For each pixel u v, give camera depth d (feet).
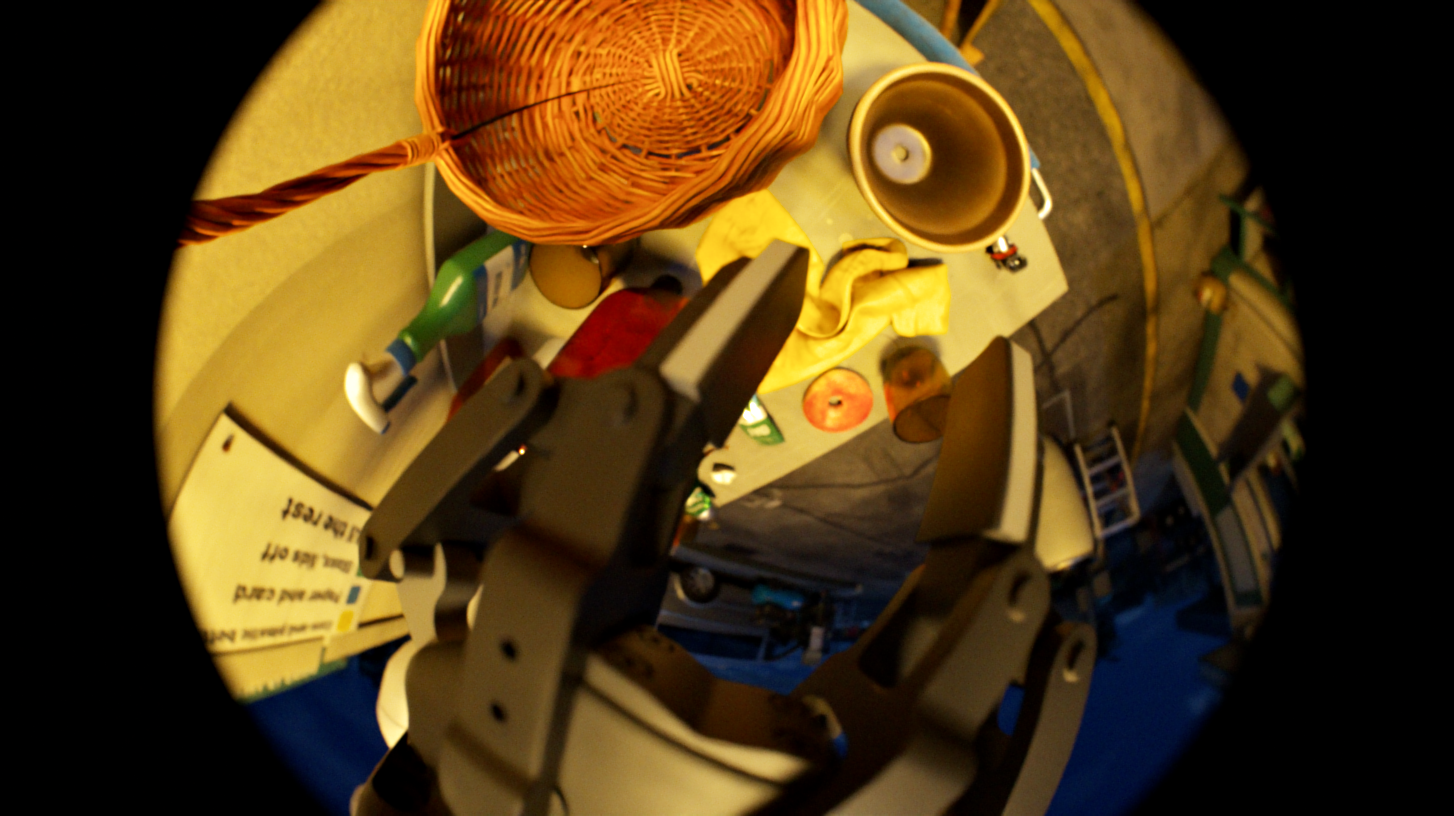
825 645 68.489
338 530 0.484
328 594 0.359
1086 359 3.083
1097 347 2.825
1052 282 0.615
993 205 0.385
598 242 0.439
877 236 0.738
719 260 0.836
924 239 0.454
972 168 0.399
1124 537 10.038
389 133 0.224
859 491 7.461
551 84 0.419
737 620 15.534
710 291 0.168
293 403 0.259
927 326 0.899
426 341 0.598
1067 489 3.595
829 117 0.515
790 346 1.009
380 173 0.280
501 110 0.371
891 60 0.346
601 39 0.350
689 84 0.490
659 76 0.444
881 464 6.431
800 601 14.736
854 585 16.166
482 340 1.323
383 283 0.512
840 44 0.232
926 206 0.521
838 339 0.834
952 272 0.744
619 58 0.421
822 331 0.841
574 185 0.610
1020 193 0.308
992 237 0.393
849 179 0.635
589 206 0.613
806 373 1.177
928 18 0.889
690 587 15.414
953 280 0.762
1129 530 8.888
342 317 0.387
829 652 67.684
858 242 0.763
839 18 0.167
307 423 0.326
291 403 0.251
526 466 0.175
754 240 0.824
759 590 14.165
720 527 10.958
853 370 1.127
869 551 11.177
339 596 0.428
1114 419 3.642
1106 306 2.291
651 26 0.330
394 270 0.536
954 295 0.798
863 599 21.985
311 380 0.321
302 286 0.204
